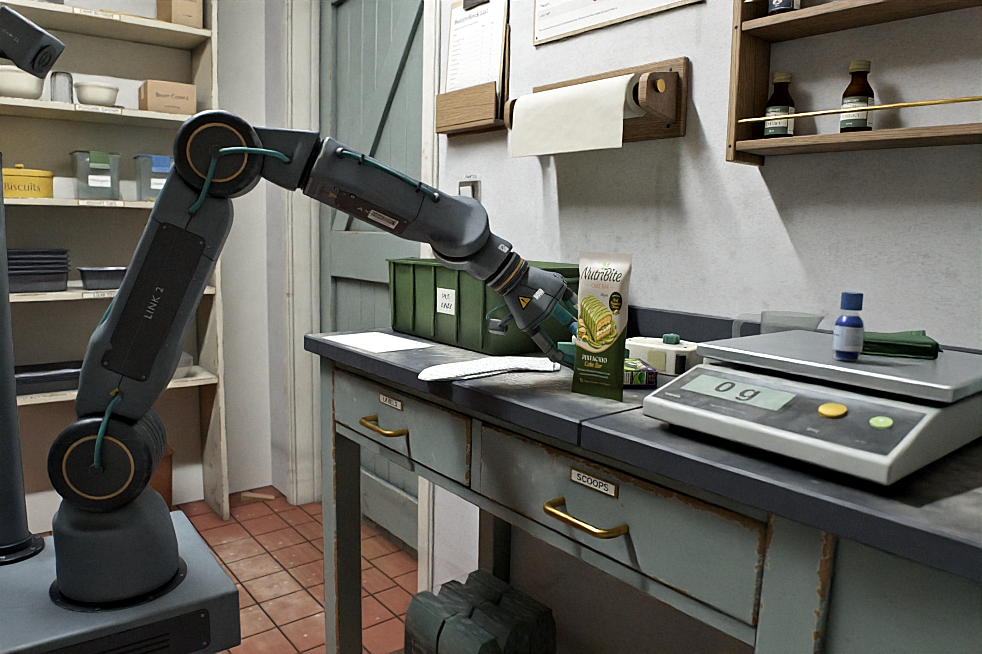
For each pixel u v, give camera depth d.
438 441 1.041
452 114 1.671
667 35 1.227
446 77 1.725
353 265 2.432
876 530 0.524
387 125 2.238
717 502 0.670
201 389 2.649
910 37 0.915
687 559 0.697
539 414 0.822
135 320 0.786
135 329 0.786
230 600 0.837
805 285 1.062
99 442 0.761
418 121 2.096
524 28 1.518
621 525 0.756
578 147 1.259
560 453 0.835
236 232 2.706
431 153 1.798
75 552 0.775
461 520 1.835
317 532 2.477
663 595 0.729
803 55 1.036
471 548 1.808
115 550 0.782
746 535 0.642
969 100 0.792
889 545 0.517
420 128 2.089
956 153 0.884
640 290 1.317
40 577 0.844
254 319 2.796
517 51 1.541
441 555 1.923
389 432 1.091
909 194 0.934
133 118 2.237
